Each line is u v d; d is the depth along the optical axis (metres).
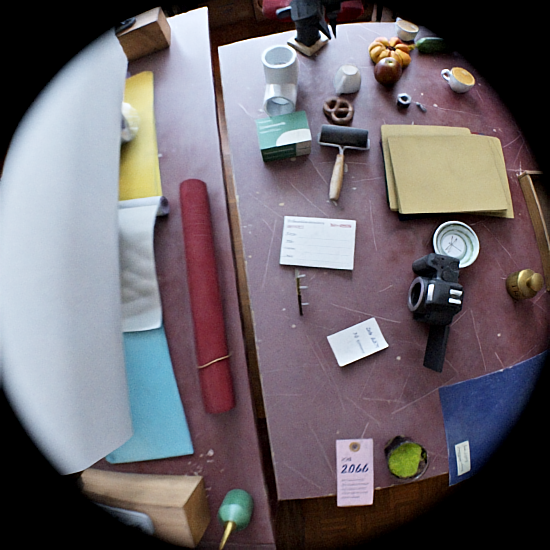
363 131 0.514
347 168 0.546
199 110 0.599
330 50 0.606
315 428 0.471
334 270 0.515
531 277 0.404
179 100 0.614
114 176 0.478
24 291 0.285
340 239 0.515
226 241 0.534
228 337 0.501
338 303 0.504
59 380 0.293
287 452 0.470
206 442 0.473
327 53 0.606
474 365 0.450
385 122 0.553
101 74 0.445
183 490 0.413
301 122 0.523
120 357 0.419
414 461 0.402
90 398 0.332
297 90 0.596
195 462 0.469
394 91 0.564
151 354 0.510
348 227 0.517
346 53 0.599
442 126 0.510
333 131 0.523
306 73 0.602
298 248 0.524
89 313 0.365
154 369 0.504
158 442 0.479
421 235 0.503
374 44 0.556
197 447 0.474
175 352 0.510
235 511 0.392
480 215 0.493
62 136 0.352
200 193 0.504
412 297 0.472
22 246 0.294
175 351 0.510
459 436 0.430
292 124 0.525
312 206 0.543
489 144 0.480
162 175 0.581
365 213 0.525
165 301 0.530
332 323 0.499
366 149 0.522
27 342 0.275
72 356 0.318
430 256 0.429
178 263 0.540
